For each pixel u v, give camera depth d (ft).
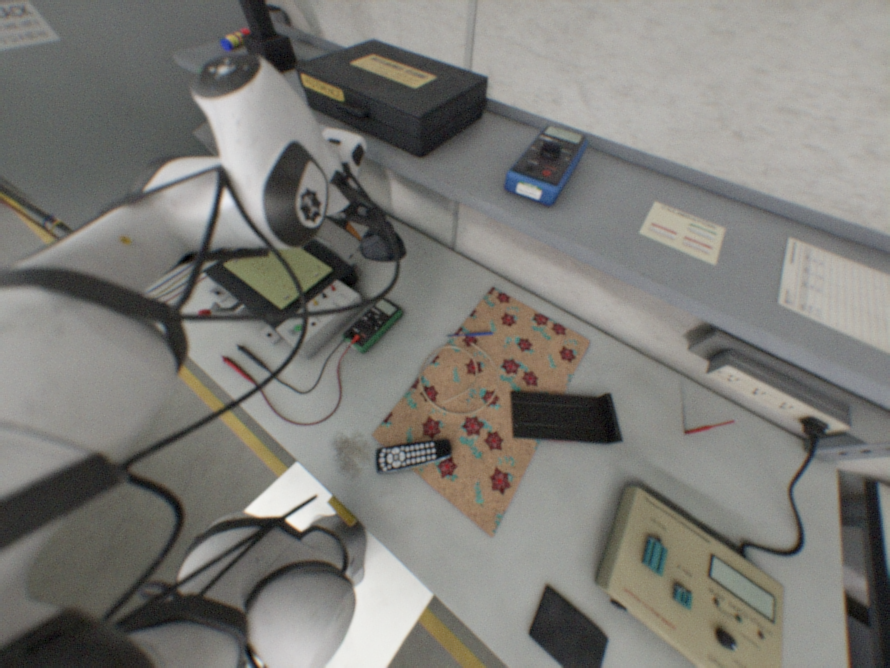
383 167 3.112
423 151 1.520
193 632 0.859
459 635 3.717
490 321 2.784
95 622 0.500
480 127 1.764
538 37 1.627
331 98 1.618
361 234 3.363
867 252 1.306
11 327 0.459
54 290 0.526
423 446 2.085
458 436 2.207
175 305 0.654
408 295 2.922
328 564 1.347
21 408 0.435
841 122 1.245
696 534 1.822
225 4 2.348
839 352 1.013
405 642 3.661
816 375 2.001
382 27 2.097
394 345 2.613
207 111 0.860
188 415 4.974
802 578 1.870
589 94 1.666
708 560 1.756
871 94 1.162
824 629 1.748
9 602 0.459
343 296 2.588
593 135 1.646
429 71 1.654
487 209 1.402
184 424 4.895
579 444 2.235
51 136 2.004
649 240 1.282
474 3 1.685
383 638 2.019
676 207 1.422
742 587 1.691
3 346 0.443
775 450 2.286
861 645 3.155
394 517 1.929
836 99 1.214
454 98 1.504
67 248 0.725
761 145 1.419
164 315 0.637
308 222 1.038
